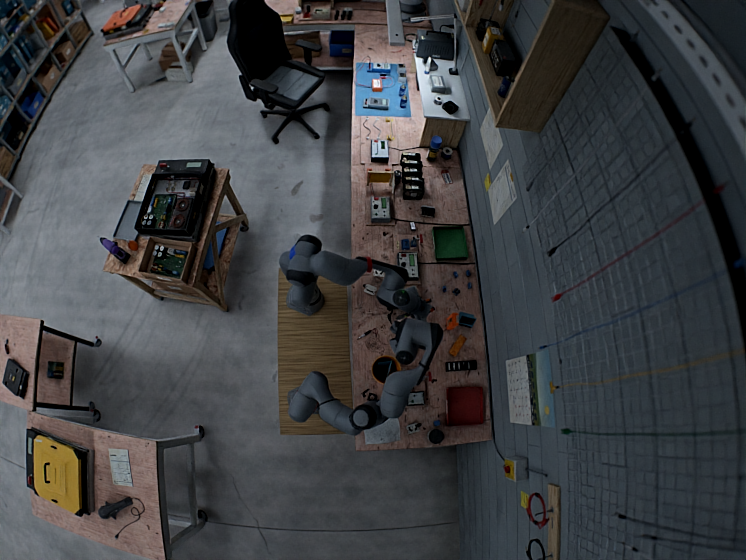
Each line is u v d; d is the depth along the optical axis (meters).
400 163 2.261
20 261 2.512
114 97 3.352
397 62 2.683
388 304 1.539
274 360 2.526
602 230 0.958
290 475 2.234
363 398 1.763
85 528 1.224
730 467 0.425
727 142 0.485
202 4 3.483
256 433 2.318
